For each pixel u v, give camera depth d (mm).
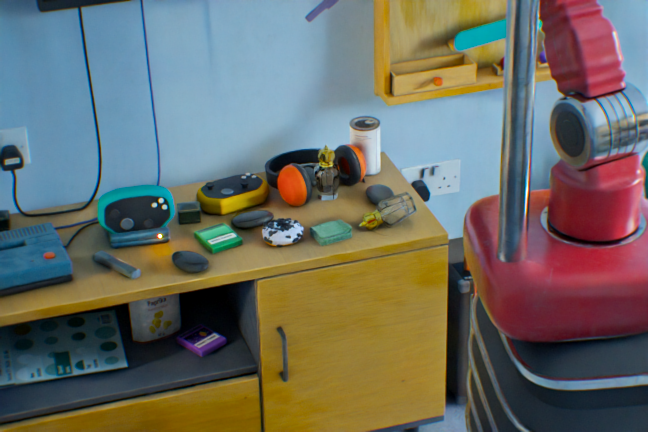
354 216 3170
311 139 3388
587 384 2465
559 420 2475
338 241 3083
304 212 3189
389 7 3212
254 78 3273
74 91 3159
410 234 3101
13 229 3153
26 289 2933
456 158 3532
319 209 3199
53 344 3197
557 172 2510
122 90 3191
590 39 2424
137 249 3073
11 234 3032
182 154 3306
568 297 2429
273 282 3024
